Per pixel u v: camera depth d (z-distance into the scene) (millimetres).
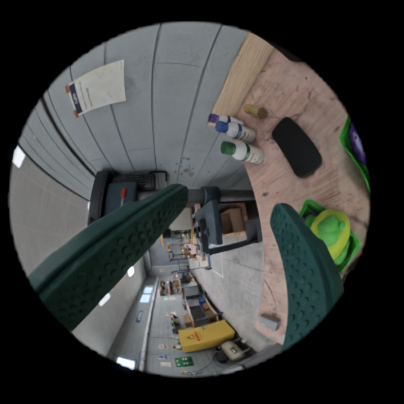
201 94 201
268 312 98
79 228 1235
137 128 294
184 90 186
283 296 90
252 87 137
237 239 1584
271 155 170
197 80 154
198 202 581
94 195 392
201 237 484
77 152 275
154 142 382
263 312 112
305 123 65
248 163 249
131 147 377
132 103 194
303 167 94
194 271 4593
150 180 517
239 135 199
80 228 1266
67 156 256
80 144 247
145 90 164
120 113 213
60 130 118
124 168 506
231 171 661
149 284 4347
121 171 526
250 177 248
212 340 640
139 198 497
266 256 180
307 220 72
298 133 84
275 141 149
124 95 156
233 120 221
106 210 406
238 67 86
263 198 208
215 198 566
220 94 187
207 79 149
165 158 491
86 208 1544
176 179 712
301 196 111
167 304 2641
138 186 501
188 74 134
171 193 53
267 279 156
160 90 176
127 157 430
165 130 330
